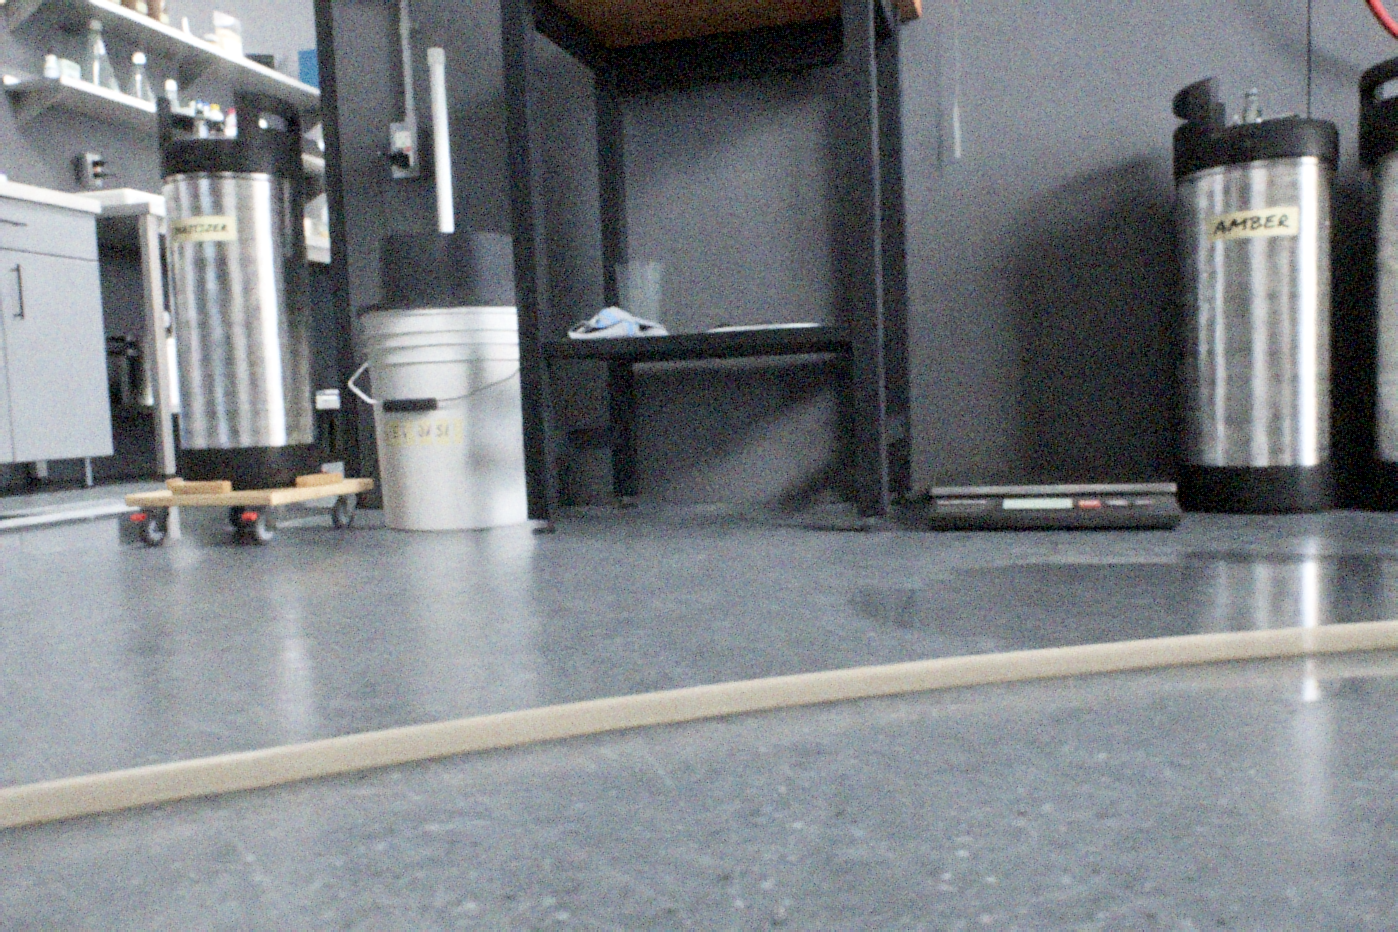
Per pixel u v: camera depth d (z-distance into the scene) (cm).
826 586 115.6
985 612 98.8
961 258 196.6
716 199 208.3
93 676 88.2
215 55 446.5
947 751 61.2
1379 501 160.8
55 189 396.3
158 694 81.5
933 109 196.1
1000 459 197.4
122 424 422.4
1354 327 180.2
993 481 170.9
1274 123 156.6
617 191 205.3
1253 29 181.1
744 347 164.7
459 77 221.2
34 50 389.5
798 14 191.2
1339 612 93.1
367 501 234.5
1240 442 161.4
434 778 60.2
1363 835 48.1
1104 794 53.9
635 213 213.0
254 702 78.0
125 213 359.7
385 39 225.1
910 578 118.5
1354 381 180.8
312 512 230.1
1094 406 192.3
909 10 191.6
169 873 49.1
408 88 222.1
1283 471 159.5
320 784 60.1
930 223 197.7
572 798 56.3
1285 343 158.4
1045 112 190.9
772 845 49.4
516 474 189.3
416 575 135.3
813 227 203.6
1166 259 187.3
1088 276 190.9
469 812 54.9
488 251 185.6
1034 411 195.1
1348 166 178.8
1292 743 60.4
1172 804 52.3
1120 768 57.5
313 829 53.6
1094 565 122.1
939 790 55.3
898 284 192.2
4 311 317.5
